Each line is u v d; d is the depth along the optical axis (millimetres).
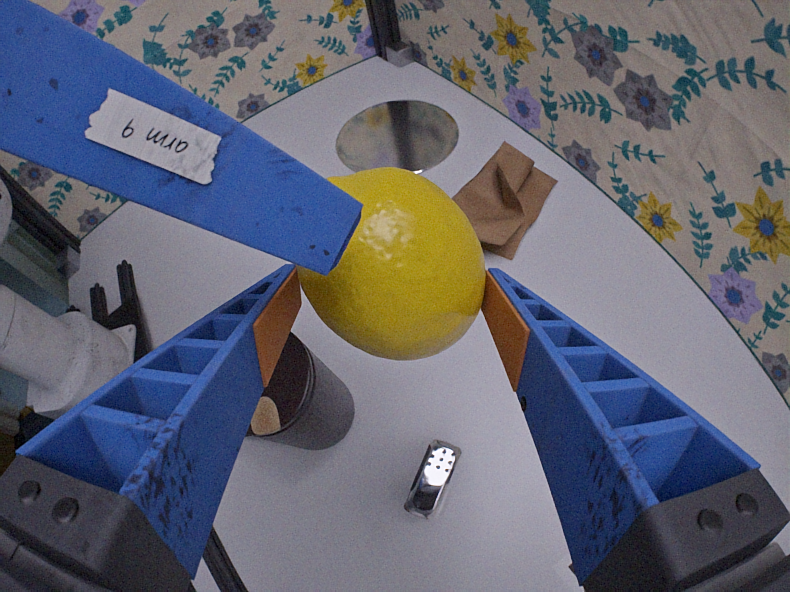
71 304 497
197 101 52
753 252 261
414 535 299
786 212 204
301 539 308
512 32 395
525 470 312
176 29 424
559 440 67
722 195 270
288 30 533
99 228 571
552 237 419
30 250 852
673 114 275
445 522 301
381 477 329
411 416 353
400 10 556
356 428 355
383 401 364
